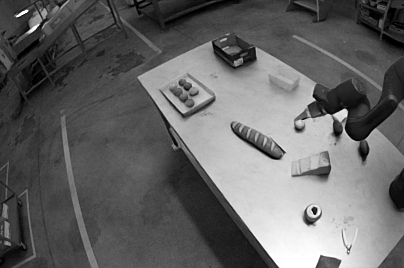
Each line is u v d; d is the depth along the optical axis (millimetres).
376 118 627
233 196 1062
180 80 1617
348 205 900
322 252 808
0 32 7567
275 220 949
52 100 3843
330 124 1194
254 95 1450
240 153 1202
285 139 1198
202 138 1315
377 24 3189
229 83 1570
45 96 4059
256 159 1160
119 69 3857
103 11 7283
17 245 1820
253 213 991
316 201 956
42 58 5982
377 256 699
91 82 3824
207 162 1208
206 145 1278
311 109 878
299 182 1032
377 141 1052
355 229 821
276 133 1234
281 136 1215
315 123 1221
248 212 998
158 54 3875
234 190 1080
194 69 1760
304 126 1198
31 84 4649
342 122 1184
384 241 727
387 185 887
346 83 710
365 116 662
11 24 9251
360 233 800
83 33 6073
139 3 6497
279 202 996
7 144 3429
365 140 1020
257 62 1667
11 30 8972
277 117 1301
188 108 1488
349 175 987
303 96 1364
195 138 1325
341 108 776
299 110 1301
